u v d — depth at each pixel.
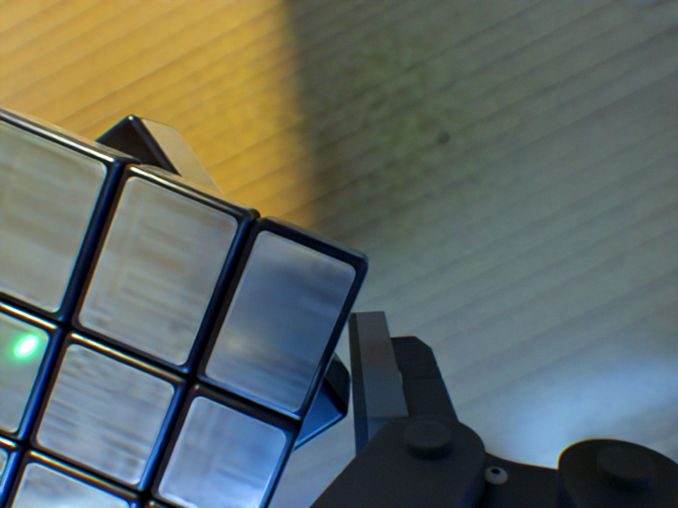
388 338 0.090
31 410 0.082
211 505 0.081
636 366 0.132
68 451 0.082
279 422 0.080
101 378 0.080
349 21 0.128
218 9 0.129
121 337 0.079
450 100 0.128
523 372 0.134
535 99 0.127
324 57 0.129
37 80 0.134
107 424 0.081
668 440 0.134
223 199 0.078
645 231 0.129
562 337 0.133
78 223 0.078
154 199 0.077
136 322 0.079
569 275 0.131
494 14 0.125
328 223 0.133
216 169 0.133
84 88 0.133
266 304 0.077
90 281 0.079
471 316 0.133
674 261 0.129
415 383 0.084
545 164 0.128
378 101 0.129
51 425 0.082
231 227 0.077
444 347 0.135
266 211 0.134
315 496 0.141
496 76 0.127
